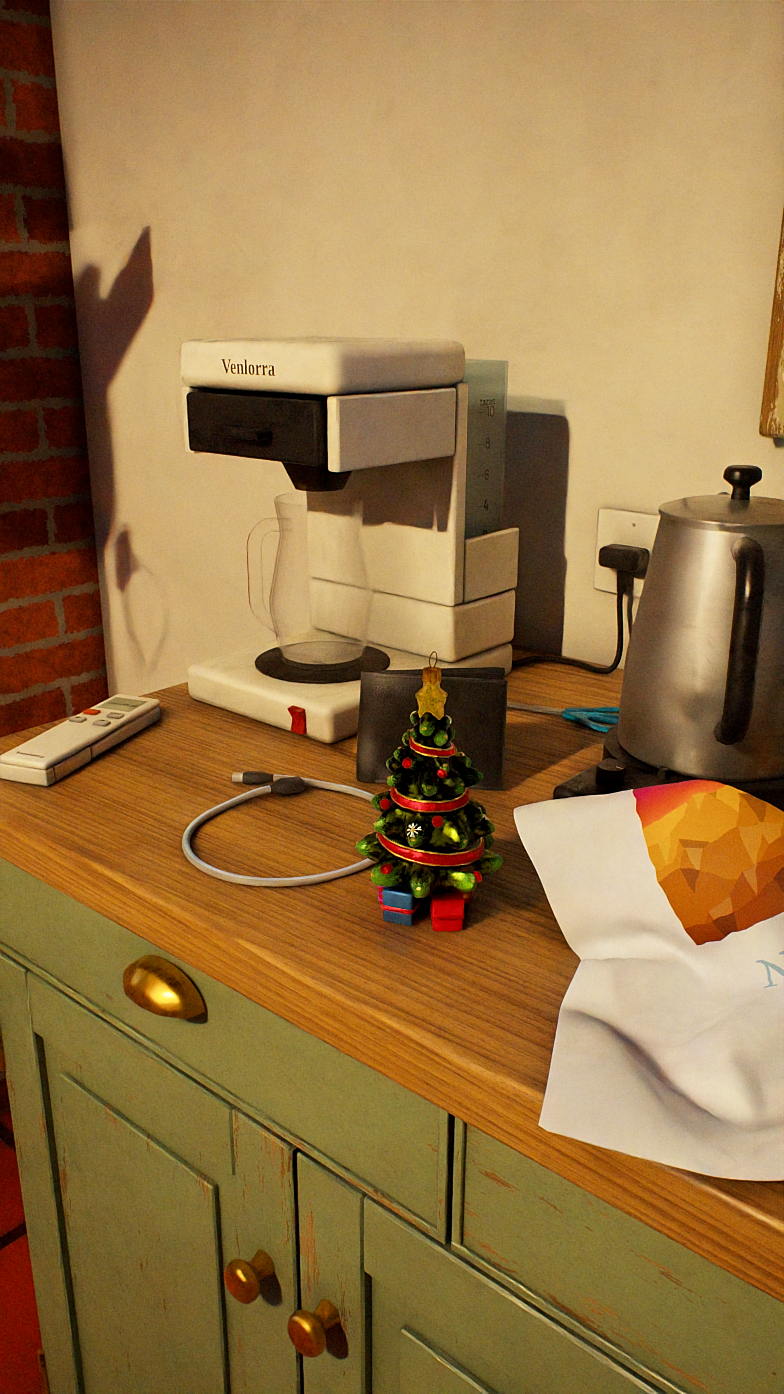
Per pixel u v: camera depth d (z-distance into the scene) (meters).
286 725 0.973
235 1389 0.924
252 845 0.772
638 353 1.060
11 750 0.884
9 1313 1.475
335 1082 0.715
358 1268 0.745
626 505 1.109
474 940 0.656
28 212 1.531
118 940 0.854
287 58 1.249
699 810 0.595
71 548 1.701
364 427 0.889
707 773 0.818
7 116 1.480
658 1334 0.583
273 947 0.649
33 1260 1.122
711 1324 0.558
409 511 1.035
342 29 1.190
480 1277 0.664
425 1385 0.733
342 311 1.288
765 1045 0.527
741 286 0.981
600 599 1.156
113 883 0.735
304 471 0.966
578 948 0.640
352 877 0.729
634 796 0.634
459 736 0.853
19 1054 1.020
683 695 0.811
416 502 1.027
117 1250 0.993
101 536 1.717
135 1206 0.948
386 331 1.253
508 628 1.108
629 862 0.613
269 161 1.304
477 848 0.664
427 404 0.940
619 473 1.105
